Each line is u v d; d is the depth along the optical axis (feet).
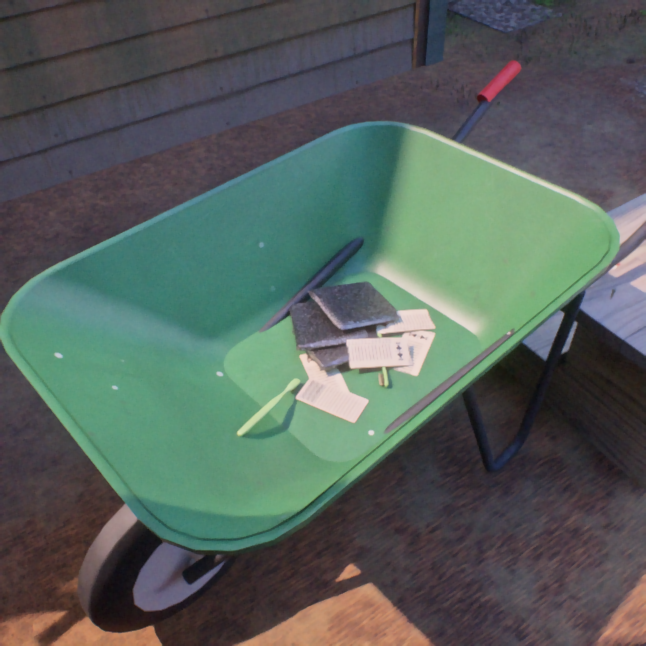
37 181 7.341
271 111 8.478
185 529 2.267
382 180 4.357
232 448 3.064
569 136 7.782
